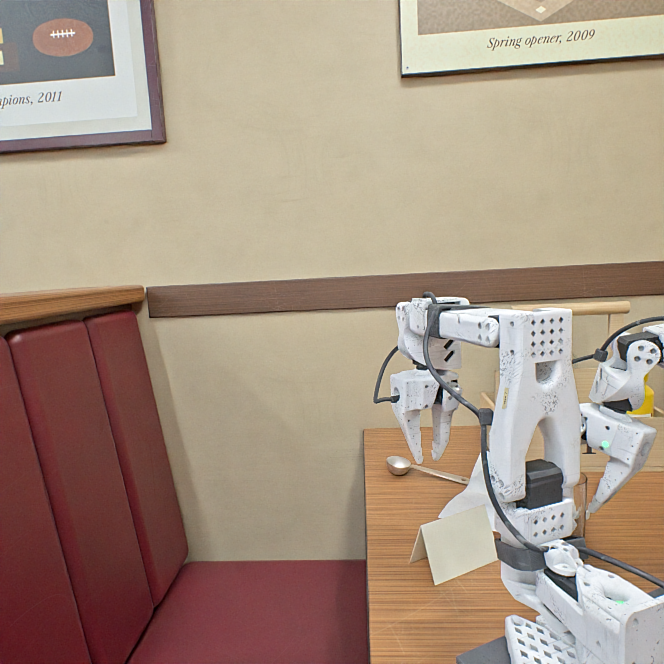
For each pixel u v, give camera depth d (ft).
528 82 2.947
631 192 2.995
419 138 3.031
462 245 3.102
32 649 1.876
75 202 3.222
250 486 3.417
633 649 0.921
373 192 3.093
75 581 2.217
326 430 3.326
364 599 2.925
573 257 3.069
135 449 2.882
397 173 3.068
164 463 3.220
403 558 1.819
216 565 3.342
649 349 1.403
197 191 3.162
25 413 2.055
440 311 1.430
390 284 3.140
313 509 3.411
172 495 3.259
